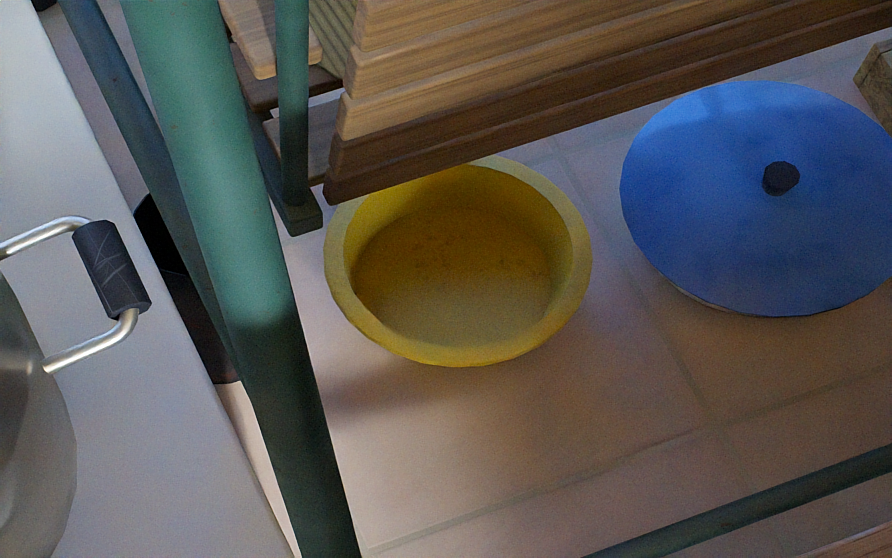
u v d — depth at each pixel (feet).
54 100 3.443
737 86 5.371
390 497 5.157
